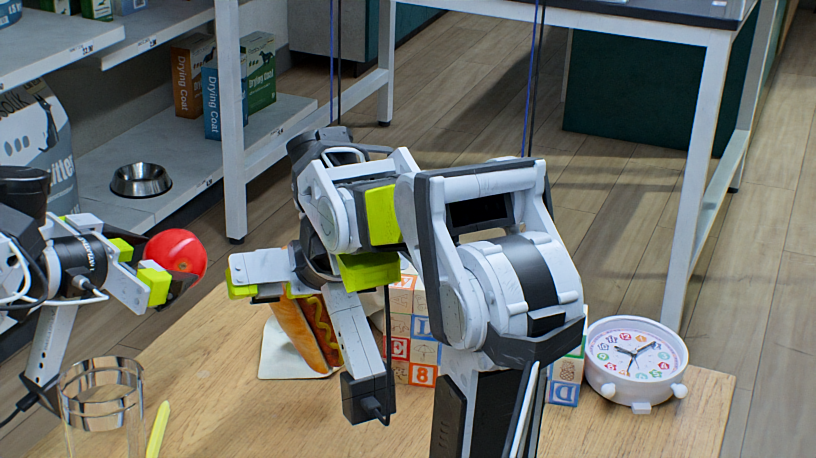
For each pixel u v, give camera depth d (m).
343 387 0.925
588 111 3.947
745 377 2.641
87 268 1.002
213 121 3.423
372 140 3.866
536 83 2.487
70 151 2.798
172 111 3.658
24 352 2.623
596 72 3.876
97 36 2.671
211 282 2.940
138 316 2.778
